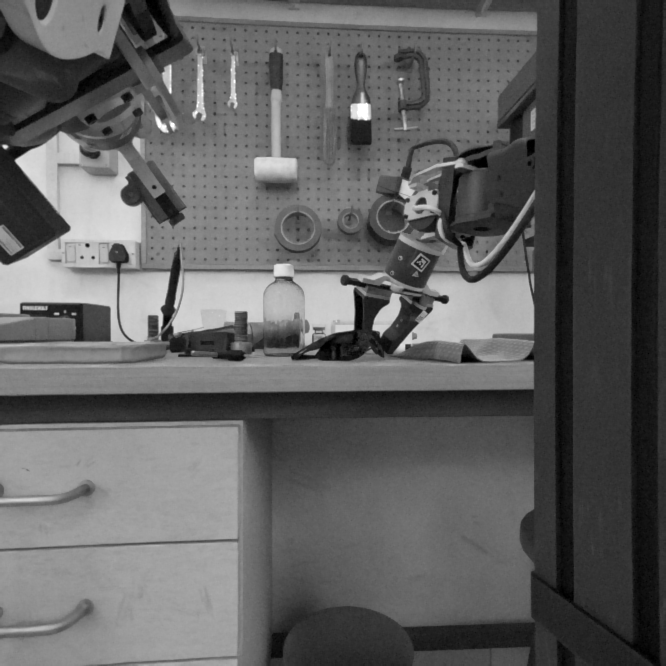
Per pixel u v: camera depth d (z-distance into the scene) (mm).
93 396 543
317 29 1148
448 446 1195
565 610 162
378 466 1183
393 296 1182
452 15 1186
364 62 1115
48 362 528
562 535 173
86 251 1094
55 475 523
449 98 1172
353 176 1157
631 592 140
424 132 1168
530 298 1206
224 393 553
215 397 552
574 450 160
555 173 168
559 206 168
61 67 119
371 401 565
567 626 161
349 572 1180
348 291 1174
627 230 140
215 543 536
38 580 523
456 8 1178
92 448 525
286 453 1167
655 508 142
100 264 1097
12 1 80
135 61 168
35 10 84
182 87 1128
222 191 1136
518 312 1204
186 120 1129
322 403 561
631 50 140
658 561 141
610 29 147
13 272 1120
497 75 1180
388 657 970
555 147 168
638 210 143
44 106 224
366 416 565
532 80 919
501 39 1180
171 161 1127
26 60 100
